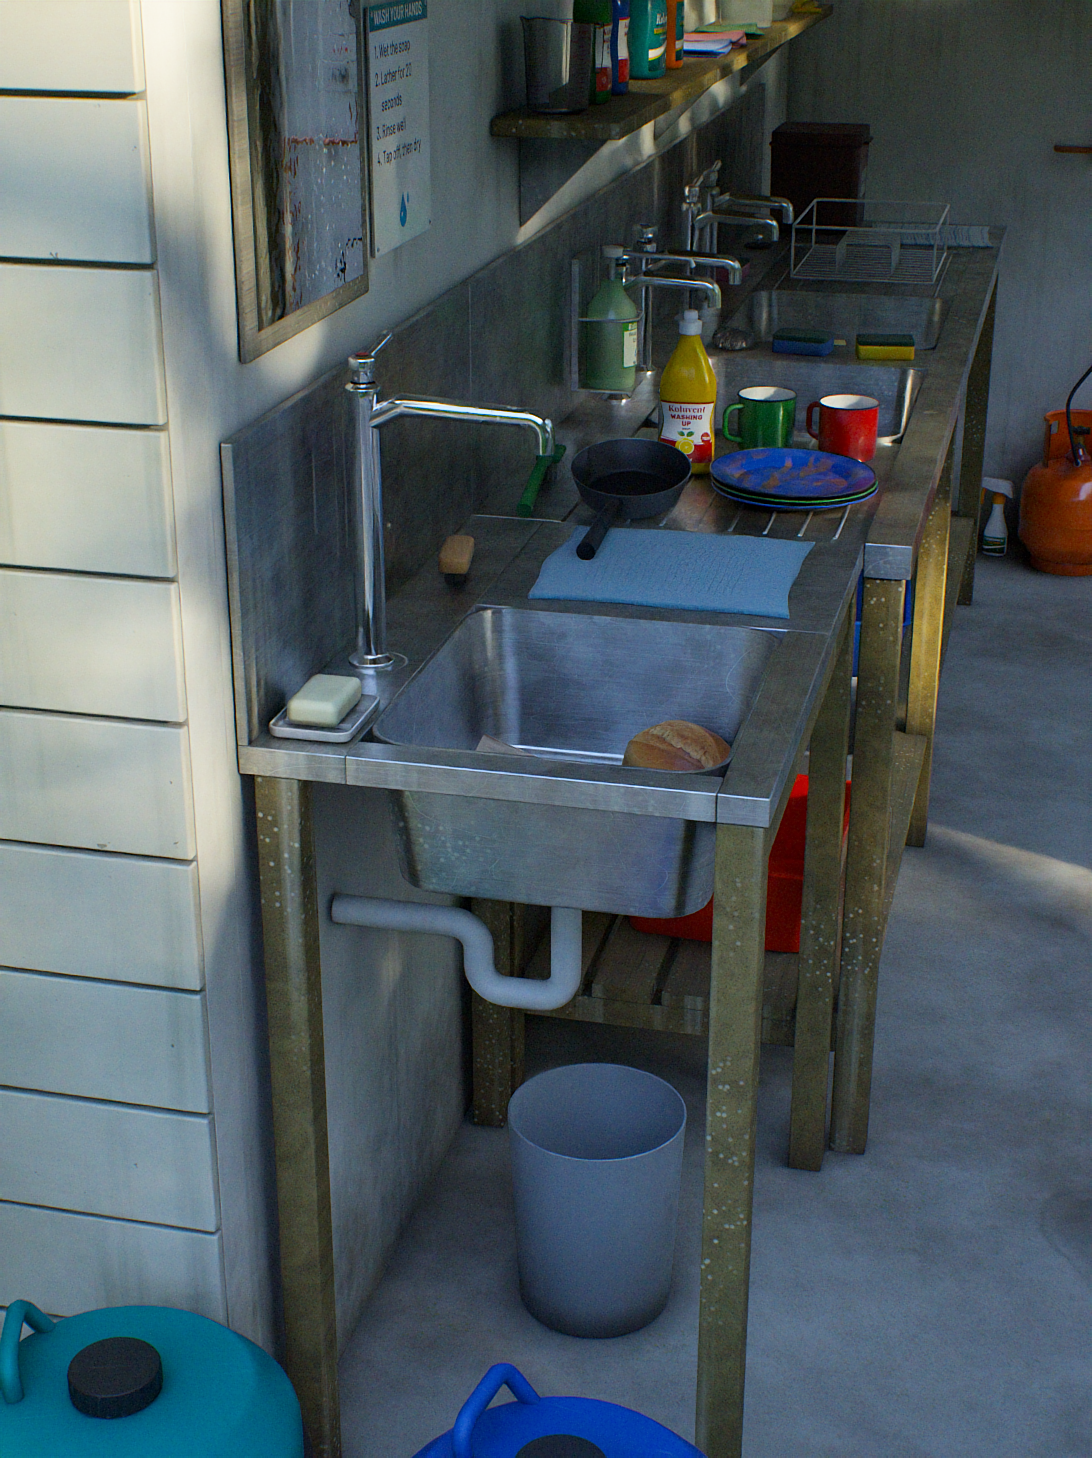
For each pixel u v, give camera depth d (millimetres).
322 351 2222
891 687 2760
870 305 4179
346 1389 2568
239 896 2133
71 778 2001
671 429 2969
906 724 3874
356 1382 2580
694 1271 2781
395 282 2438
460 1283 2757
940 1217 2891
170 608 1911
